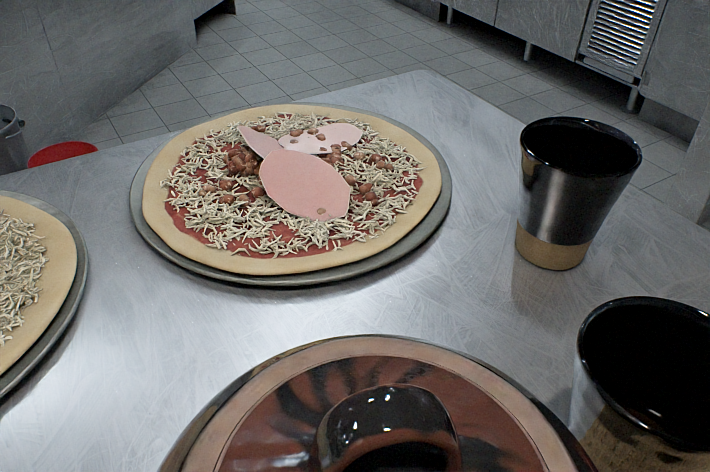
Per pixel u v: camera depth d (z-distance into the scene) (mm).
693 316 280
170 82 2859
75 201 520
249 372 199
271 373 189
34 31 2131
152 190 512
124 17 2605
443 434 132
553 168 387
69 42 2309
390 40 3331
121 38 2612
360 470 140
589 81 2915
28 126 2185
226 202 495
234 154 534
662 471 243
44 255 447
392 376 178
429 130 629
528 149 404
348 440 129
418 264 458
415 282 442
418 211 492
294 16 3637
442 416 136
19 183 542
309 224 476
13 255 440
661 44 2327
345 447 129
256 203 494
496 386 186
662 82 2376
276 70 2985
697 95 2269
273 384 185
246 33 3397
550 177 393
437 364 192
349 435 130
